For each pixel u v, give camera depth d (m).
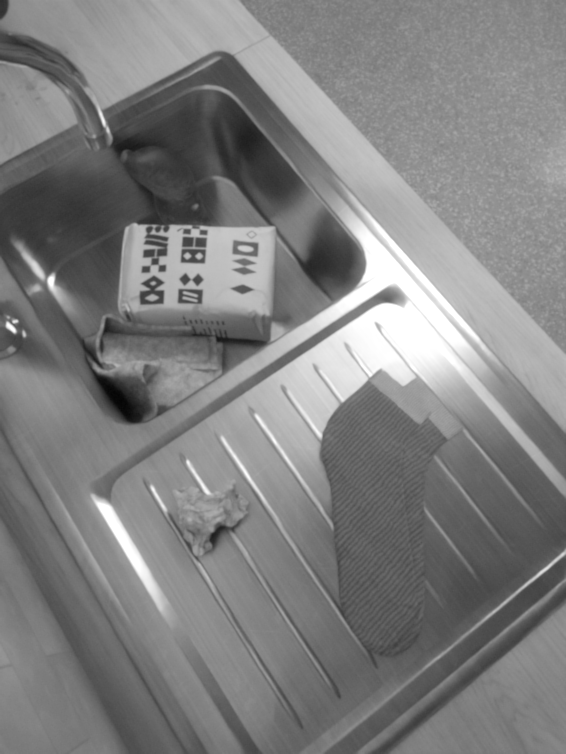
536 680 0.607
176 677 0.605
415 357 0.726
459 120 1.969
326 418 0.700
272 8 2.131
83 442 0.684
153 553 0.651
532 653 0.615
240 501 0.656
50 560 0.644
